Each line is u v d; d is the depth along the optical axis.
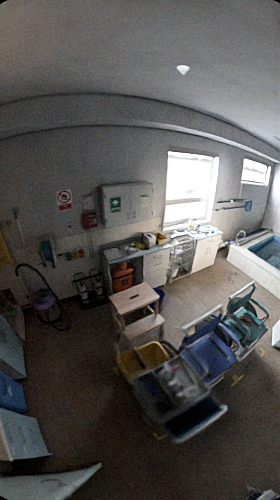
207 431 1.054
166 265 2.925
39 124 1.169
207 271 3.616
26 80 0.599
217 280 3.356
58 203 1.997
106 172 2.105
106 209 2.179
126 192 2.192
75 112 1.221
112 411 1.344
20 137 1.352
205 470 0.581
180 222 3.310
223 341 1.696
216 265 3.801
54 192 1.908
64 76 0.719
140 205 2.389
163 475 0.599
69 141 1.674
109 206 2.179
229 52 0.375
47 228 2.081
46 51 0.358
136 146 2.094
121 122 1.660
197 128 1.889
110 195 2.109
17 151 1.420
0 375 1.011
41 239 2.021
